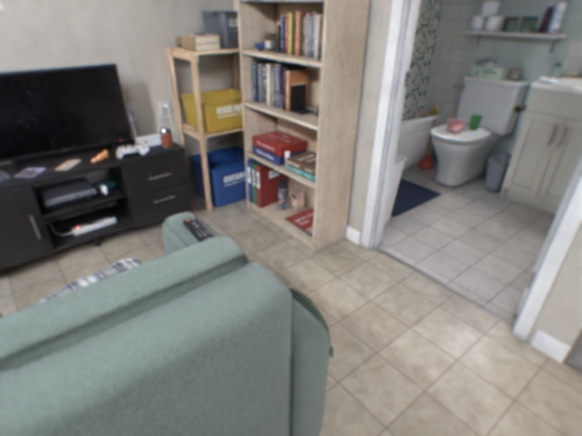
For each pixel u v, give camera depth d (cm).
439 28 309.6
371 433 127.4
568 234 136.4
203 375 66.2
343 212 221.4
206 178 248.6
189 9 236.3
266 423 85.8
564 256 139.7
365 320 173.0
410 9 160.8
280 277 199.8
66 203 205.9
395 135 190.1
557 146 237.7
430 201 278.1
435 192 289.9
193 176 285.8
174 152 225.5
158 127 253.9
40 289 190.3
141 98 239.6
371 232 216.7
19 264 208.3
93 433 55.6
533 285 152.1
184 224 128.3
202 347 63.7
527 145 255.6
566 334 149.0
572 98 227.6
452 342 162.0
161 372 59.8
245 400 77.5
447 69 327.1
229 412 75.5
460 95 325.8
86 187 214.0
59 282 195.1
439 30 322.0
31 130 194.4
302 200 244.9
